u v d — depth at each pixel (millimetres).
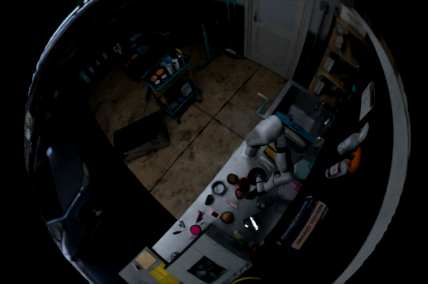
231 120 2485
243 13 2027
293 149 1331
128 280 909
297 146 1255
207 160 2290
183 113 2604
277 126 619
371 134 484
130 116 2696
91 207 1707
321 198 585
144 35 2416
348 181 538
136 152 2216
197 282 630
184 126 2516
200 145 2380
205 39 2462
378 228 54
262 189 880
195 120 2537
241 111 2529
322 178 619
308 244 498
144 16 3511
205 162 2282
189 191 2147
